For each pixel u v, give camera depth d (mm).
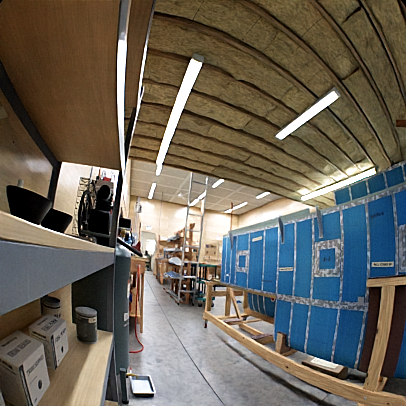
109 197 1027
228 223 12628
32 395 165
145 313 3187
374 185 1092
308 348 1077
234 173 4173
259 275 1847
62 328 463
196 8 1100
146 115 2485
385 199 678
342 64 1198
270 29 1178
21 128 403
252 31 1248
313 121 2176
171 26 1257
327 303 1017
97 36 263
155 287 6363
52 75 317
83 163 858
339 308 908
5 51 160
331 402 717
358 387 507
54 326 422
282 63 1481
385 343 455
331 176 3536
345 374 914
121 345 983
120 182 947
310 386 1018
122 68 358
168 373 1398
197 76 1829
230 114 2420
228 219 12672
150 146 3317
